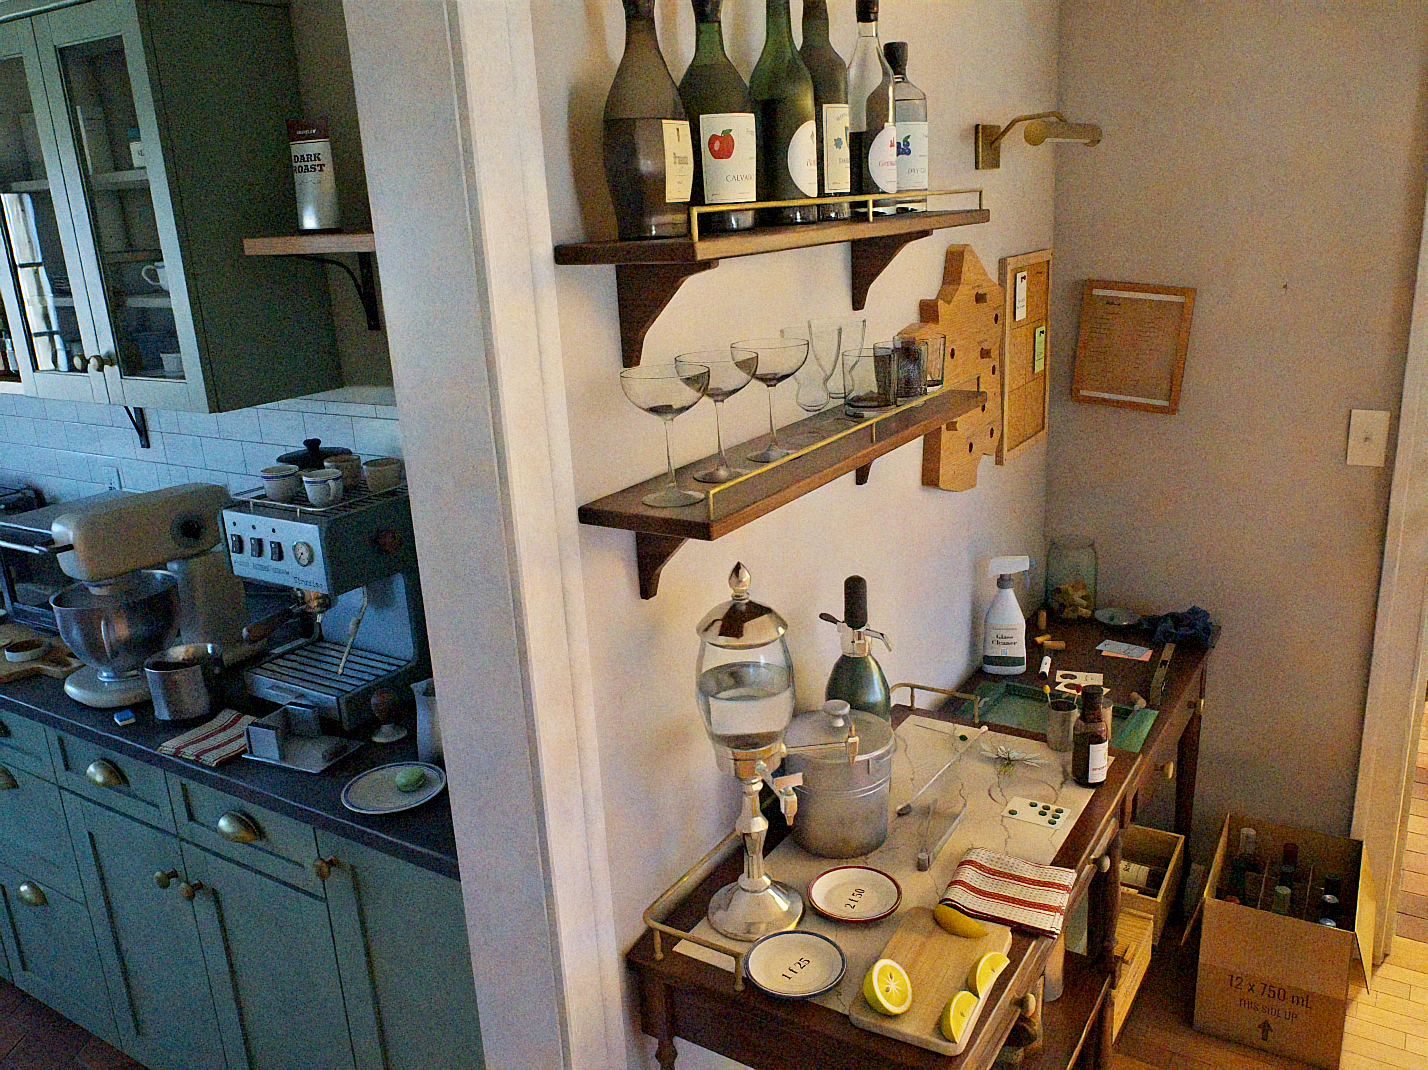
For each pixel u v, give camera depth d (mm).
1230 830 2606
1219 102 2291
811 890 1468
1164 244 2417
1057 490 2687
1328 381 2320
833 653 1817
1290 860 2494
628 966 1389
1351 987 2499
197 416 2640
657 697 1406
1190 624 2449
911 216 1500
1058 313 2575
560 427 1164
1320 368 2321
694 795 1506
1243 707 2588
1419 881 2853
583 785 1271
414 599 1953
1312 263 2279
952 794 1708
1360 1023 2393
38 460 3094
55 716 2026
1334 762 2513
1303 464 2386
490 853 1287
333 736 1868
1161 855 2641
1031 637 2535
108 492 2610
